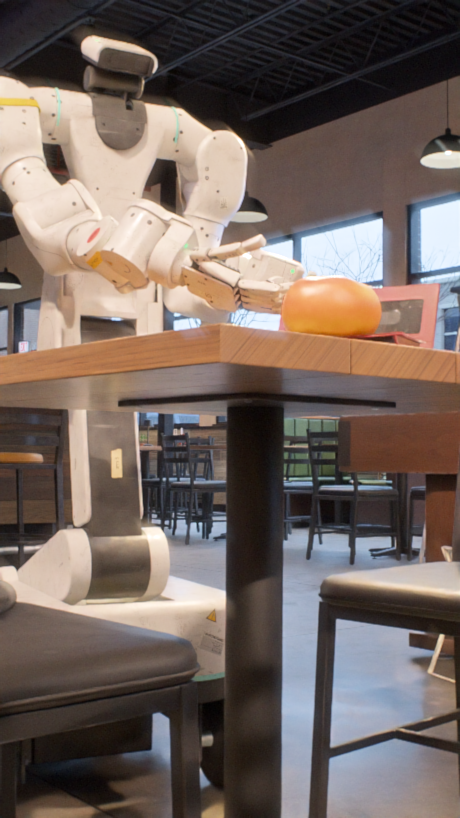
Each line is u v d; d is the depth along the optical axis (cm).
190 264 140.1
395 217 1024.6
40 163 182.2
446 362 98.9
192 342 82.9
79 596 186.9
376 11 949.7
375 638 365.7
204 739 197.4
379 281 1043.1
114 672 95.6
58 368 98.7
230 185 205.7
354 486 628.6
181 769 101.7
